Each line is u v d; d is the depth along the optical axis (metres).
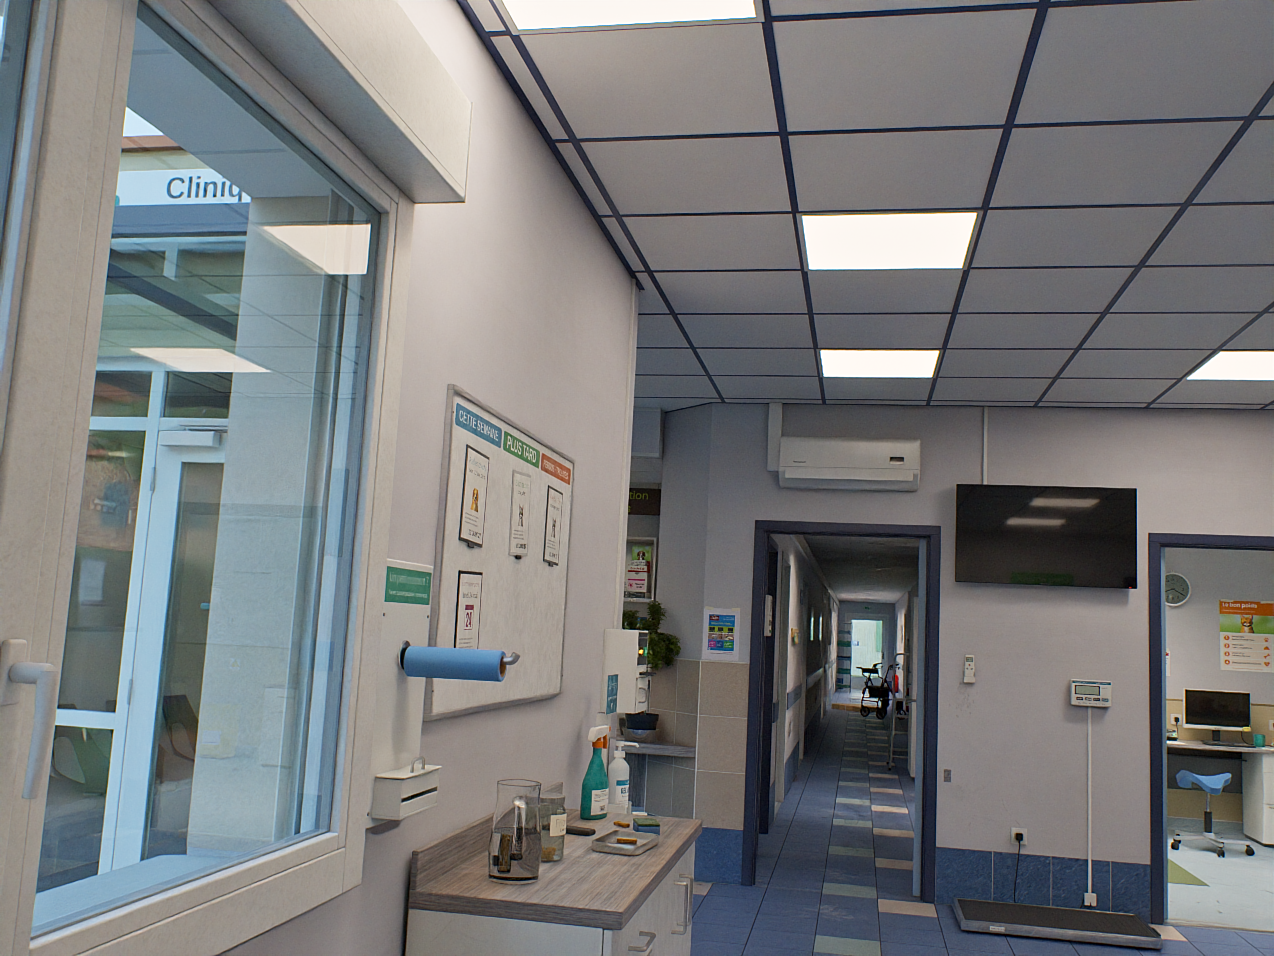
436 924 2.372
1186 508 6.358
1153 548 6.350
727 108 3.036
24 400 1.209
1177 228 3.724
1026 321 4.872
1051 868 6.227
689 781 6.691
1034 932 5.638
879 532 6.642
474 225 2.723
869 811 9.580
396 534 2.313
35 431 1.226
